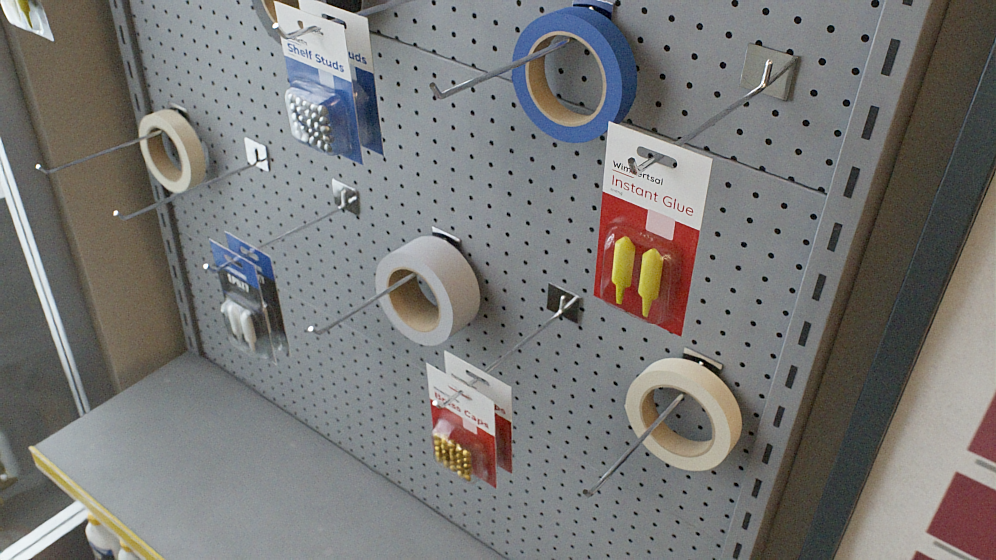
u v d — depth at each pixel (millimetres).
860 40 647
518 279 989
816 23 661
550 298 967
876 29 628
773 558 1025
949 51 665
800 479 946
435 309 1076
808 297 761
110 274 1498
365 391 1303
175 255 1451
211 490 1351
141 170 1466
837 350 844
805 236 748
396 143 1009
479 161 941
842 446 836
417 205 1037
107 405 1482
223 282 1045
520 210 938
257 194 1235
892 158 704
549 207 911
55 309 1480
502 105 886
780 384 822
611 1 757
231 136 1208
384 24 934
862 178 683
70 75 1305
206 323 1521
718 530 979
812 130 701
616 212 636
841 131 687
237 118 1179
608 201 635
